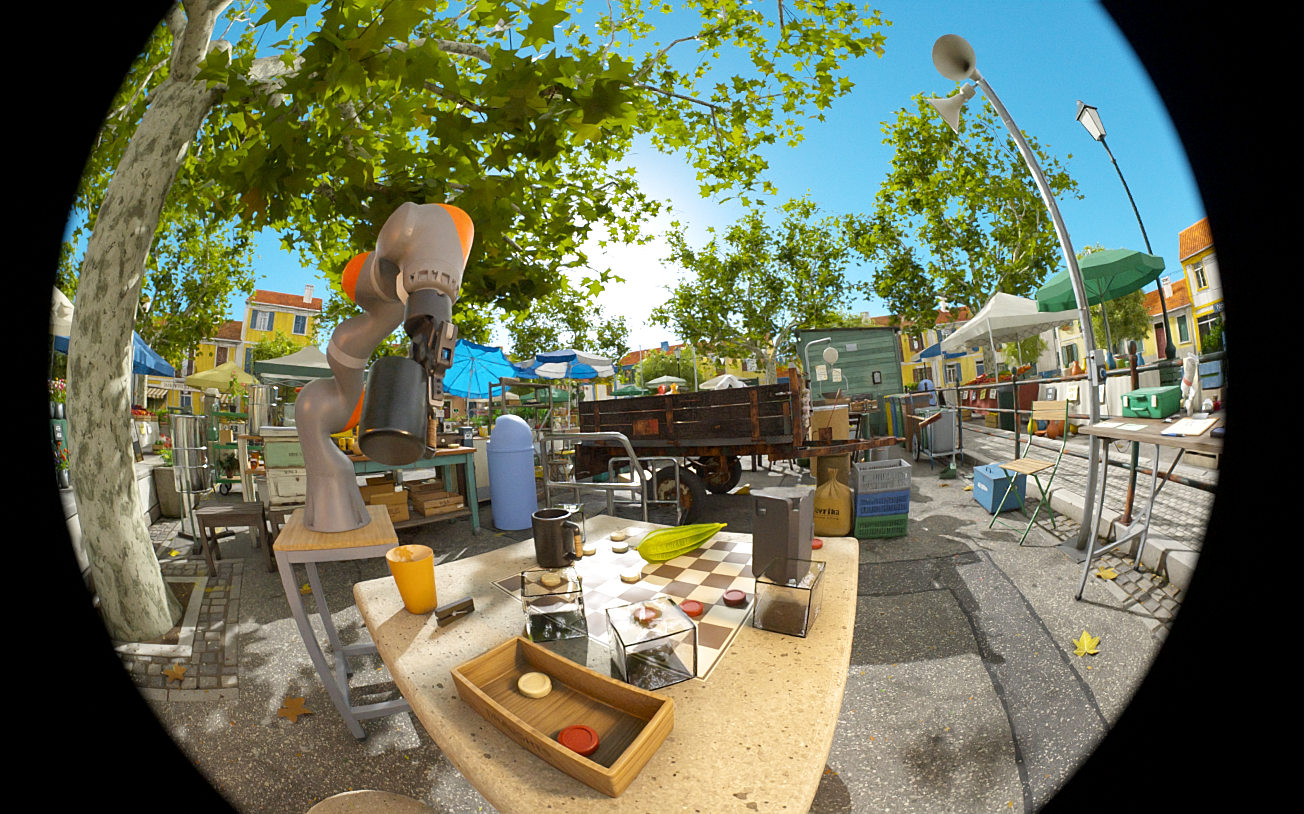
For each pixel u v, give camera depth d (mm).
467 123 1193
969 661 487
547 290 3265
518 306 3686
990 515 1425
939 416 2885
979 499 1666
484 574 530
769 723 181
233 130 597
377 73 762
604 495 4136
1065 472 1135
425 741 476
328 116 717
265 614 671
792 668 253
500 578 520
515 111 1156
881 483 2027
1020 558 821
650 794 119
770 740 160
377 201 1527
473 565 564
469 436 3320
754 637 328
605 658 314
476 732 169
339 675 519
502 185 1614
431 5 562
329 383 721
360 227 1604
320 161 1043
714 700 229
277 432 1364
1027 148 722
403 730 485
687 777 134
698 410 2547
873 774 283
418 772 340
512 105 1127
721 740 172
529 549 674
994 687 304
